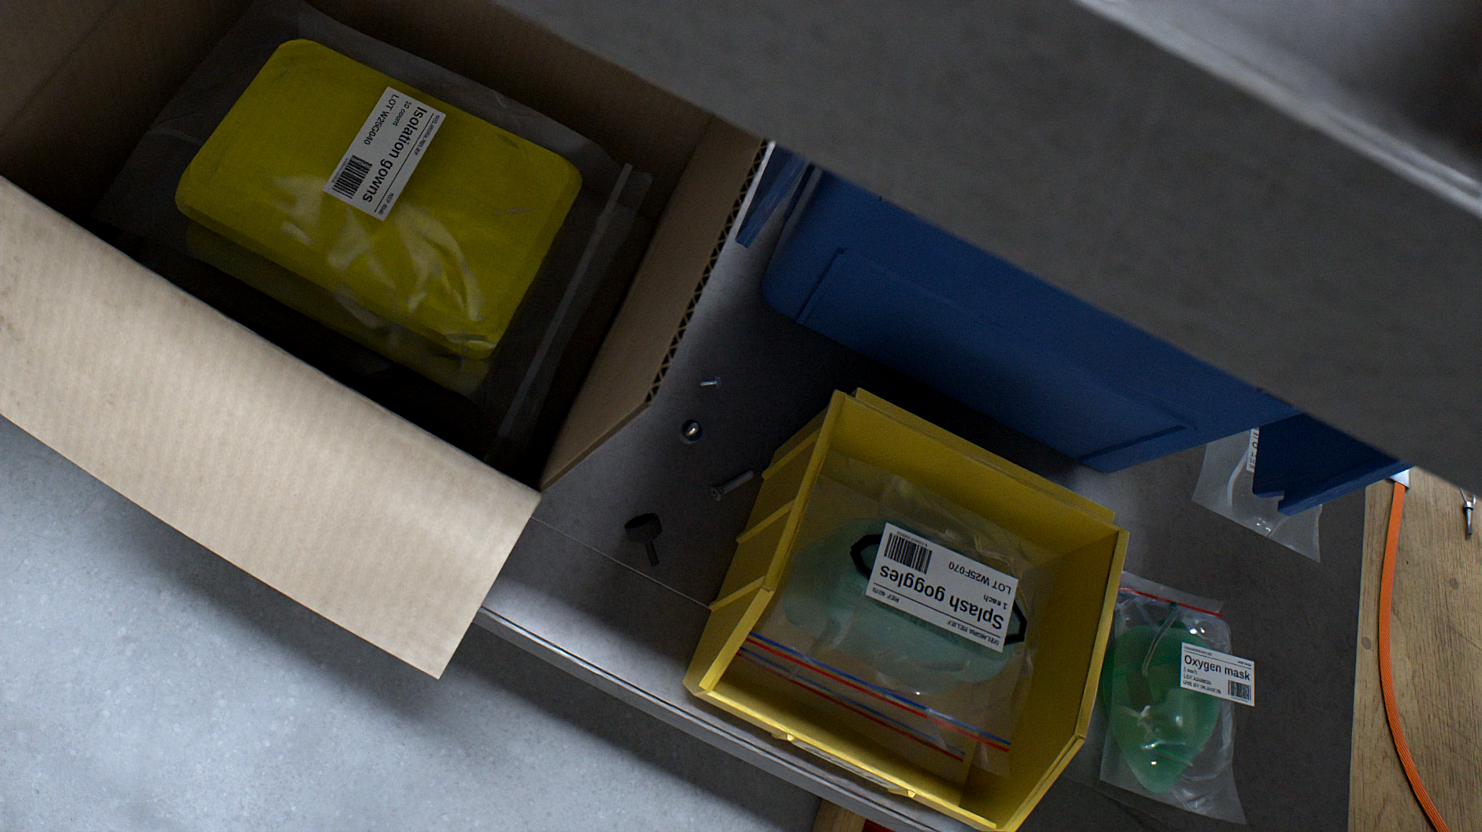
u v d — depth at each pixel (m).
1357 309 0.176
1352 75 0.161
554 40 0.770
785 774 0.682
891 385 0.827
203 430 0.548
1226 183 0.171
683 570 0.730
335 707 0.981
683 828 0.961
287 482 0.541
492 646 1.034
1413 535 1.164
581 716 1.008
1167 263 0.190
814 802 0.988
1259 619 0.755
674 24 0.206
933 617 0.621
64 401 0.575
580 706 1.014
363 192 0.645
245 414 0.535
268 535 0.558
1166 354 0.649
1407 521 1.173
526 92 0.828
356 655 1.011
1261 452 0.700
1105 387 0.703
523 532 0.730
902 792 0.618
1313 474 0.634
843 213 0.699
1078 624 0.642
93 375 0.560
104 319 0.545
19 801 0.887
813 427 0.712
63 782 0.903
